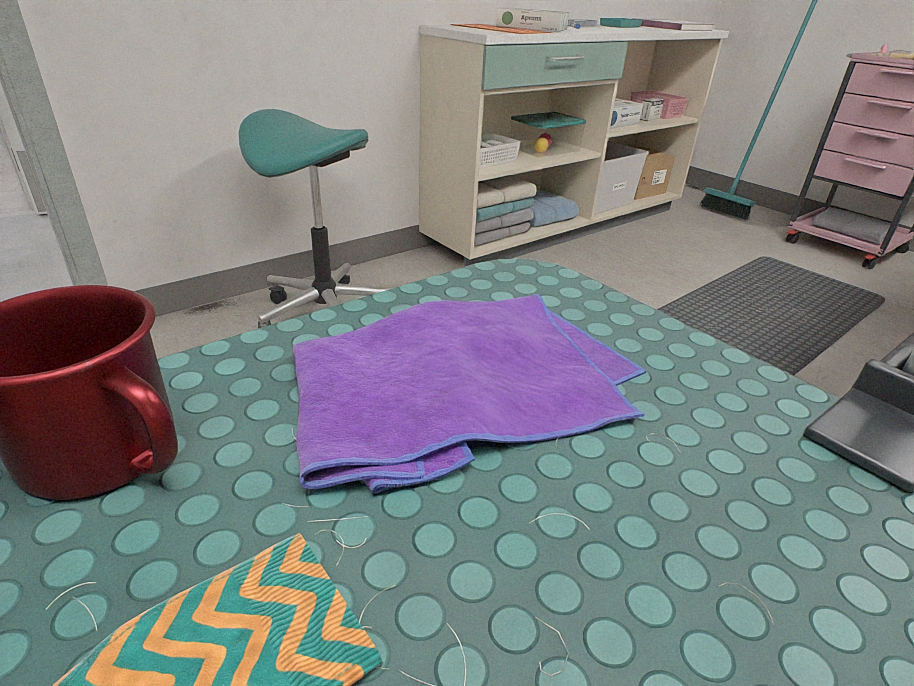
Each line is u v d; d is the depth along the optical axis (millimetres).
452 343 381
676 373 403
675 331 453
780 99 3052
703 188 3533
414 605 245
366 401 337
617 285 2334
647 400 375
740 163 3318
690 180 3584
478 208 2269
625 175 2759
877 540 286
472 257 2296
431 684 217
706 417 363
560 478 312
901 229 2766
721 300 2242
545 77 2088
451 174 2218
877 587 263
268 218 2064
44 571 251
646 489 308
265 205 2035
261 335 421
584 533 282
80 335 317
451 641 233
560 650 232
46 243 2428
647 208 3010
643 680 223
